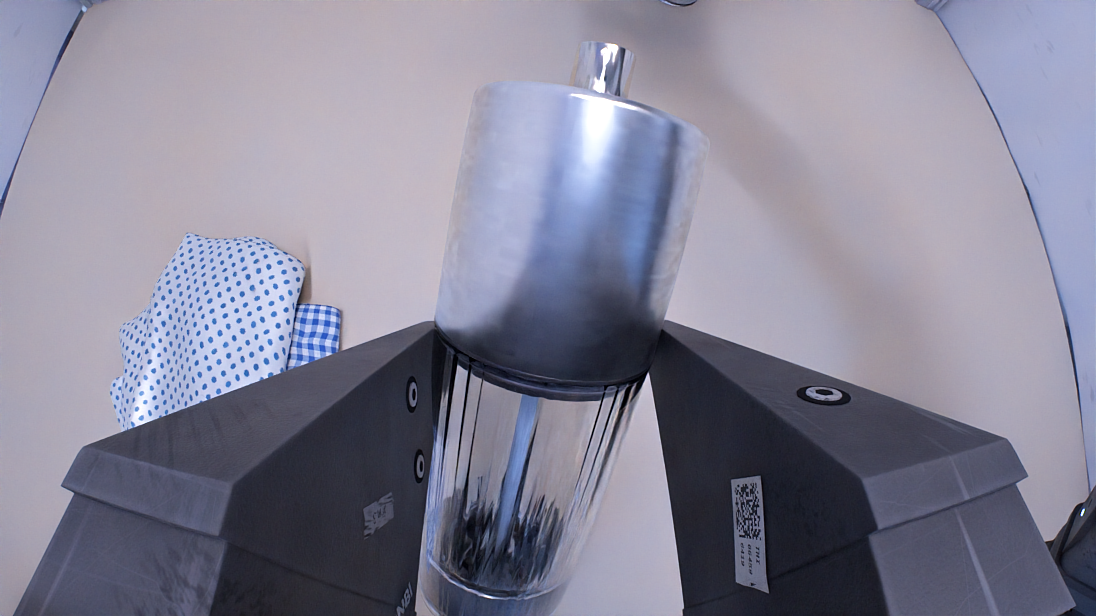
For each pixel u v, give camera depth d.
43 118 0.271
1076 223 0.341
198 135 0.287
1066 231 0.357
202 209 0.274
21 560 0.179
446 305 0.094
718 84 0.352
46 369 0.222
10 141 0.246
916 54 0.432
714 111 0.343
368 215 0.288
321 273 0.275
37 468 0.202
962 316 0.334
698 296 0.301
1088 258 0.329
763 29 0.384
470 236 0.085
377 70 0.317
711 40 0.366
